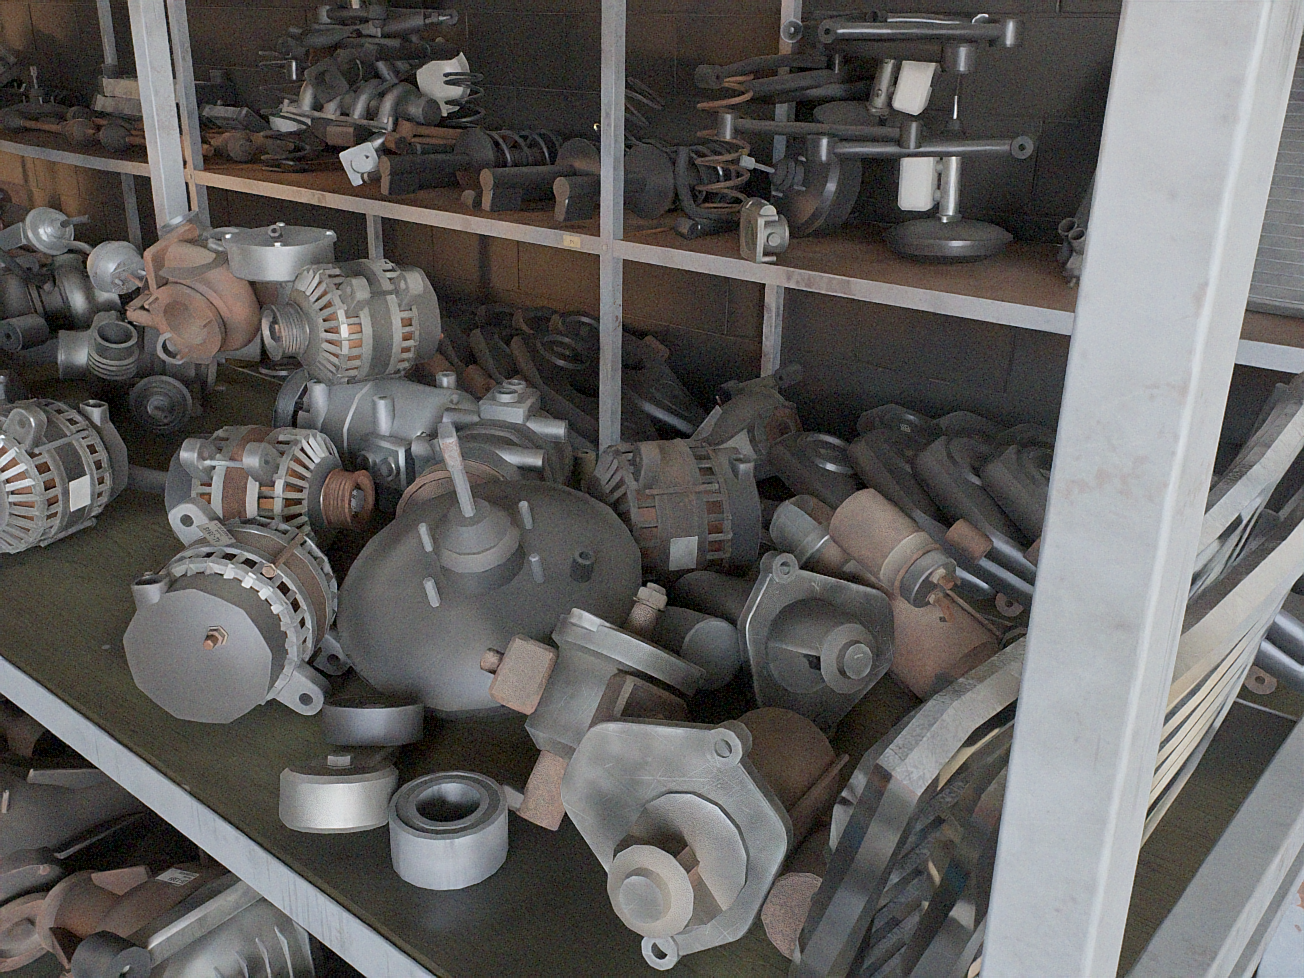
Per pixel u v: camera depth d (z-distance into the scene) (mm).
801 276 2224
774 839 627
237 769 833
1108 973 401
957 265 2301
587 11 3263
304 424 1308
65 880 1407
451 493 1034
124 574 1122
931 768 441
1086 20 2438
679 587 964
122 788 1561
